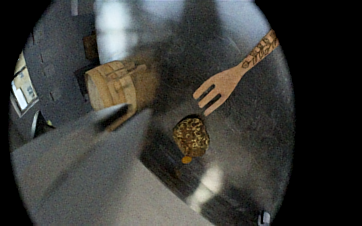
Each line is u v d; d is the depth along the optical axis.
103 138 0.490
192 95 0.217
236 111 0.153
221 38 0.113
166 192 0.339
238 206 0.228
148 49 0.237
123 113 0.065
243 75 0.115
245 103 0.132
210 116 0.206
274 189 0.099
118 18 0.236
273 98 0.079
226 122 0.180
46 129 0.263
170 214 0.286
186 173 0.361
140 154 0.413
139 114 0.057
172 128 0.322
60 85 1.478
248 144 0.152
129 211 0.288
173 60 0.207
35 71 0.839
